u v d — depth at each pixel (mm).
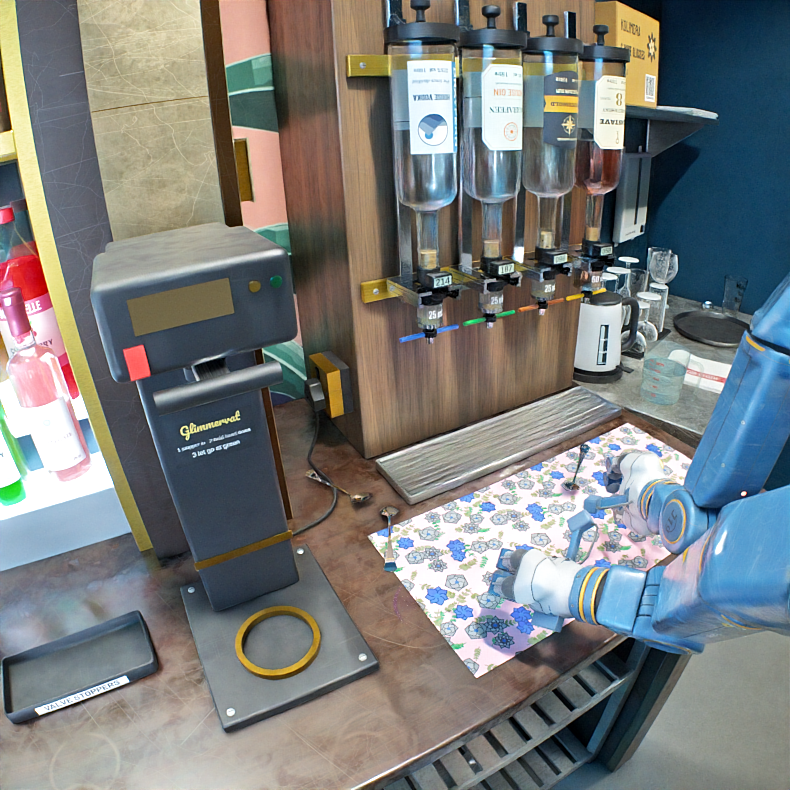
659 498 545
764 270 1704
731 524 262
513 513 798
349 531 785
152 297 330
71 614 635
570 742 1266
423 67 585
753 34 1398
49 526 714
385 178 750
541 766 1213
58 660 562
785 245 1614
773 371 389
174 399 342
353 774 458
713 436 460
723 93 1565
